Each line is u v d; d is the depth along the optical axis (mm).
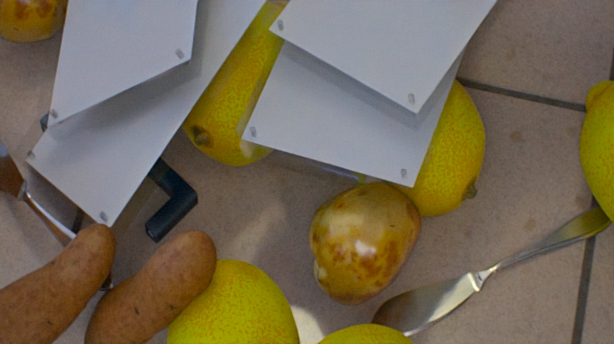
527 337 908
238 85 921
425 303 919
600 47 1012
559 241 936
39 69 1012
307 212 954
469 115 915
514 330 911
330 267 890
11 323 870
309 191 961
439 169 904
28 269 937
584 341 906
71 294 861
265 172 969
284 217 952
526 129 981
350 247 882
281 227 949
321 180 965
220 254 940
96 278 865
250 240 944
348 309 920
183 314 853
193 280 835
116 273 935
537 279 927
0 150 959
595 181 917
